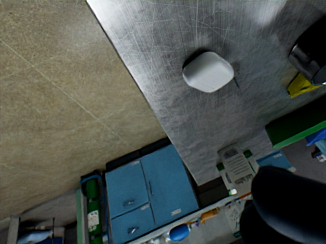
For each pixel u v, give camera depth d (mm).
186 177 2642
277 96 392
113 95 1901
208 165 639
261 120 474
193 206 2438
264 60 271
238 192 482
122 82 1809
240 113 390
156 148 3013
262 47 246
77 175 2997
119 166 2972
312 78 250
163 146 3008
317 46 238
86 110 1928
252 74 289
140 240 2338
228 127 428
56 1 1119
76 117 1954
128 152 3022
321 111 497
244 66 265
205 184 2982
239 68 264
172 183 2635
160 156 2873
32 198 3051
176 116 304
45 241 4323
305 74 260
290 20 225
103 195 3005
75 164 2703
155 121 2585
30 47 1264
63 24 1229
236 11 187
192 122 342
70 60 1441
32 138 1958
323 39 235
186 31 183
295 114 518
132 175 2802
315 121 489
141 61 192
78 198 3291
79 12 1208
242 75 281
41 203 3337
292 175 55
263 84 328
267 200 53
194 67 204
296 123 503
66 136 2136
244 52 241
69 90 1655
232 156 528
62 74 1508
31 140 1976
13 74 1364
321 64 234
